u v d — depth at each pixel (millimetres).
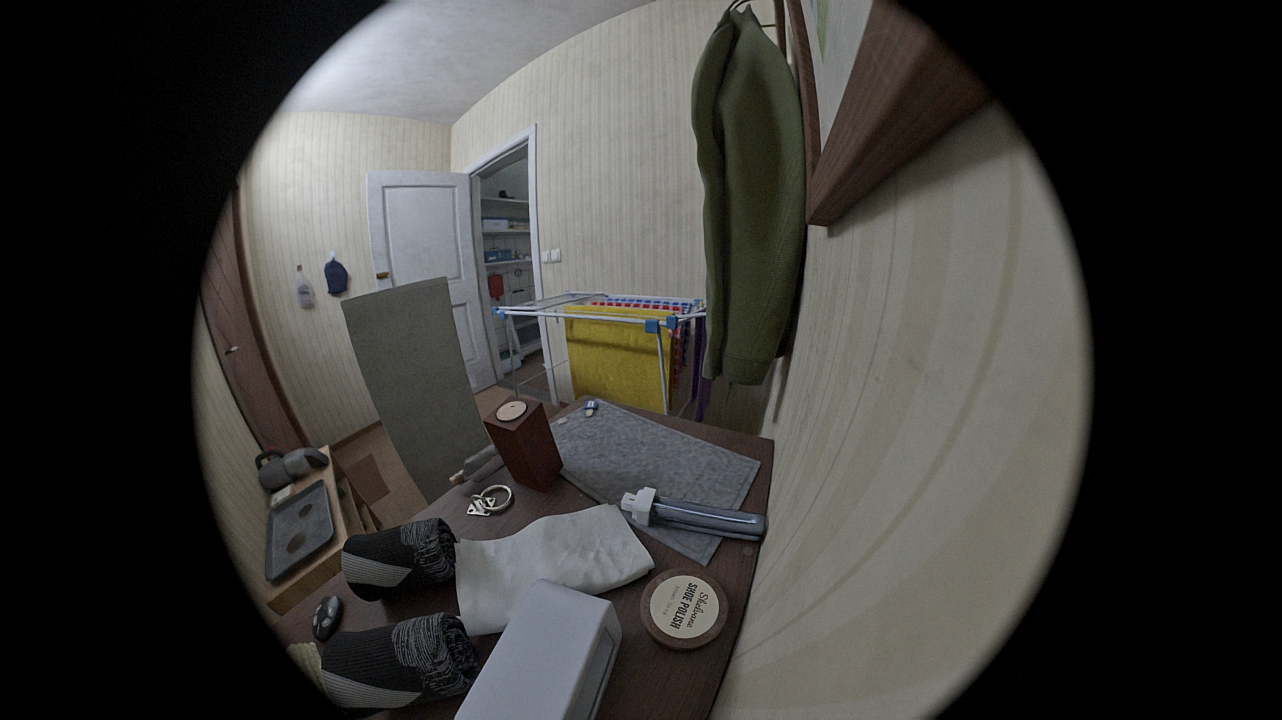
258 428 421
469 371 2155
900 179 55
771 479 335
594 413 497
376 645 72
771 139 288
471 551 207
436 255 1640
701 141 294
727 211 341
